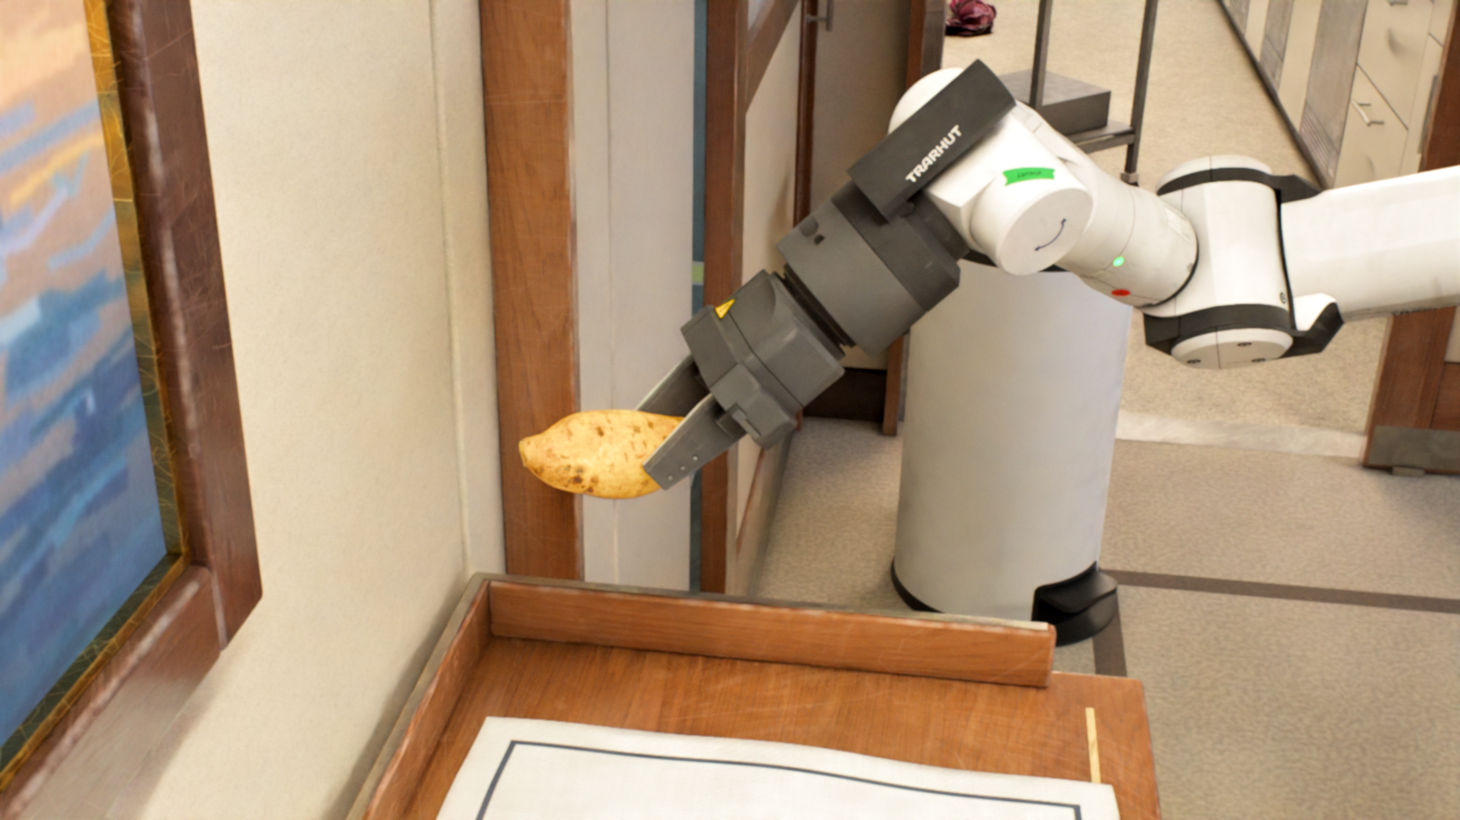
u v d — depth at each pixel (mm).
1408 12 3869
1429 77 3658
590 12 1446
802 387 959
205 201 640
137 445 634
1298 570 2962
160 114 598
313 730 902
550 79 1120
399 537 1026
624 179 1657
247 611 711
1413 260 1080
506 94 1129
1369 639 2771
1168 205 1091
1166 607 2847
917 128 916
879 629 1129
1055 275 2486
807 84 3079
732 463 2341
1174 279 1093
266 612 824
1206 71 6012
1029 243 935
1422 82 3709
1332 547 3036
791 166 2975
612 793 1027
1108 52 6231
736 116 2090
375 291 947
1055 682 1140
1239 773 2452
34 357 556
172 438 646
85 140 578
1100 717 1106
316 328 861
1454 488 3244
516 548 1286
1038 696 1125
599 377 1609
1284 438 3418
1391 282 1091
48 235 559
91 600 607
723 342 972
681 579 2284
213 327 656
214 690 769
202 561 673
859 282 940
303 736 888
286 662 855
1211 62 6127
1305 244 1109
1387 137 3969
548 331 1202
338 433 905
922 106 924
